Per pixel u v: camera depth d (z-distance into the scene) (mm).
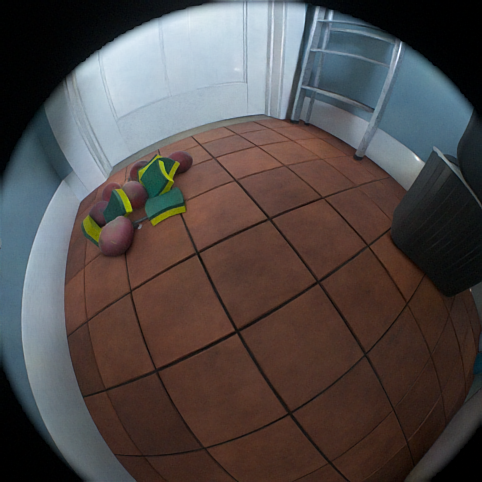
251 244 295
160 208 296
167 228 312
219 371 210
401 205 285
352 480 92
